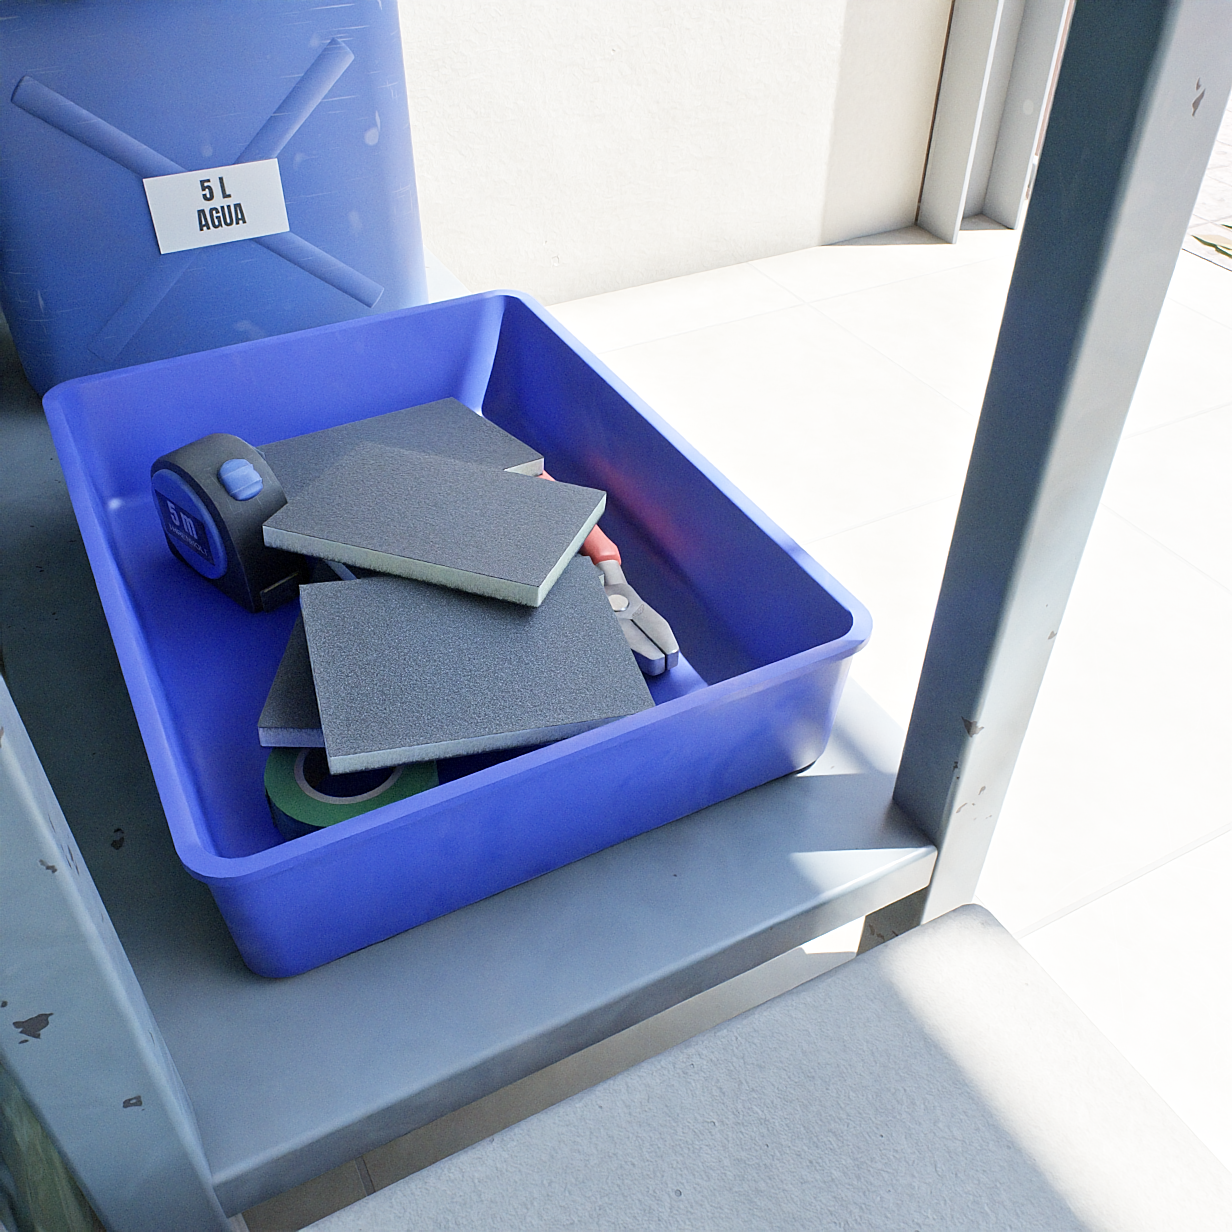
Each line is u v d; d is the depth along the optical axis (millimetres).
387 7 627
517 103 937
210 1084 365
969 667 388
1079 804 611
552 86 942
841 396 935
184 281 654
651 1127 355
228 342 686
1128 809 609
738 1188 341
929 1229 333
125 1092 298
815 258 1140
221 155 625
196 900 417
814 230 1149
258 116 623
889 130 1122
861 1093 364
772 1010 386
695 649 517
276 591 529
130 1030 286
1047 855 585
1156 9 259
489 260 1004
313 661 434
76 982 268
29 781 235
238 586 523
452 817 375
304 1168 360
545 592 467
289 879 356
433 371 642
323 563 525
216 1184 343
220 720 482
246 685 498
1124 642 709
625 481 573
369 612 457
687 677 503
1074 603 737
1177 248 302
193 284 657
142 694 397
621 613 513
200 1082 365
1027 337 322
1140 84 268
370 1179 462
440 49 885
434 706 426
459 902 407
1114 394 326
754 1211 336
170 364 574
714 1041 377
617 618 510
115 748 474
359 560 475
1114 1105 361
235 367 590
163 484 517
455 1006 386
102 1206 321
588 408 590
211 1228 353
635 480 563
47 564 566
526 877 417
